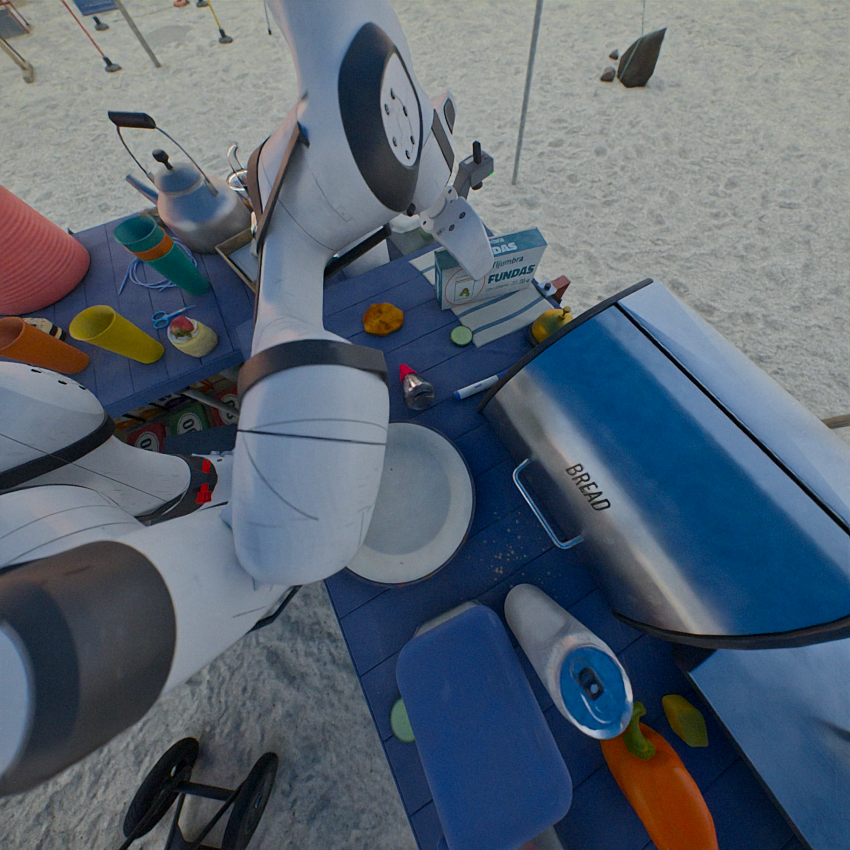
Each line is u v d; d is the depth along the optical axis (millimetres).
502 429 373
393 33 193
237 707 1018
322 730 991
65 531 199
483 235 304
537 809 219
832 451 222
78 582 113
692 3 3150
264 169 218
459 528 343
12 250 514
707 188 2001
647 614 273
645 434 251
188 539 158
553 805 219
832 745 233
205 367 538
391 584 320
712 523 226
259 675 1051
